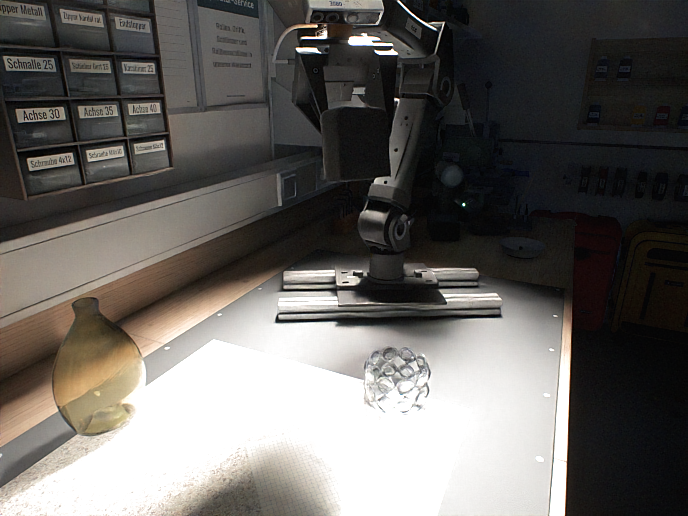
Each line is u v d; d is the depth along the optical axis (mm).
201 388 643
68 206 742
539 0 2370
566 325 823
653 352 2427
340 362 705
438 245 1230
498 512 459
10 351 672
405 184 826
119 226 751
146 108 667
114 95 626
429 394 633
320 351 734
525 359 714
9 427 577
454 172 1162
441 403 614
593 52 2244
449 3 2145
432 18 1727
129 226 769
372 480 494
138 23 634
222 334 784
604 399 2065
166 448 538
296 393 633
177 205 858
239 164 1114
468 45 2572
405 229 839
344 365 698
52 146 552
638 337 2415
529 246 1190
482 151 1639
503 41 2495
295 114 1160
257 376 670
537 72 2473
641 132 2363
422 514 455
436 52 781
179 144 933
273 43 1163
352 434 559
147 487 486
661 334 2332
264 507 462
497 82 2569
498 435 559
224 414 593
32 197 540
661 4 2175
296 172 1201
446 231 1251
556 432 570
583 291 2407
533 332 791
